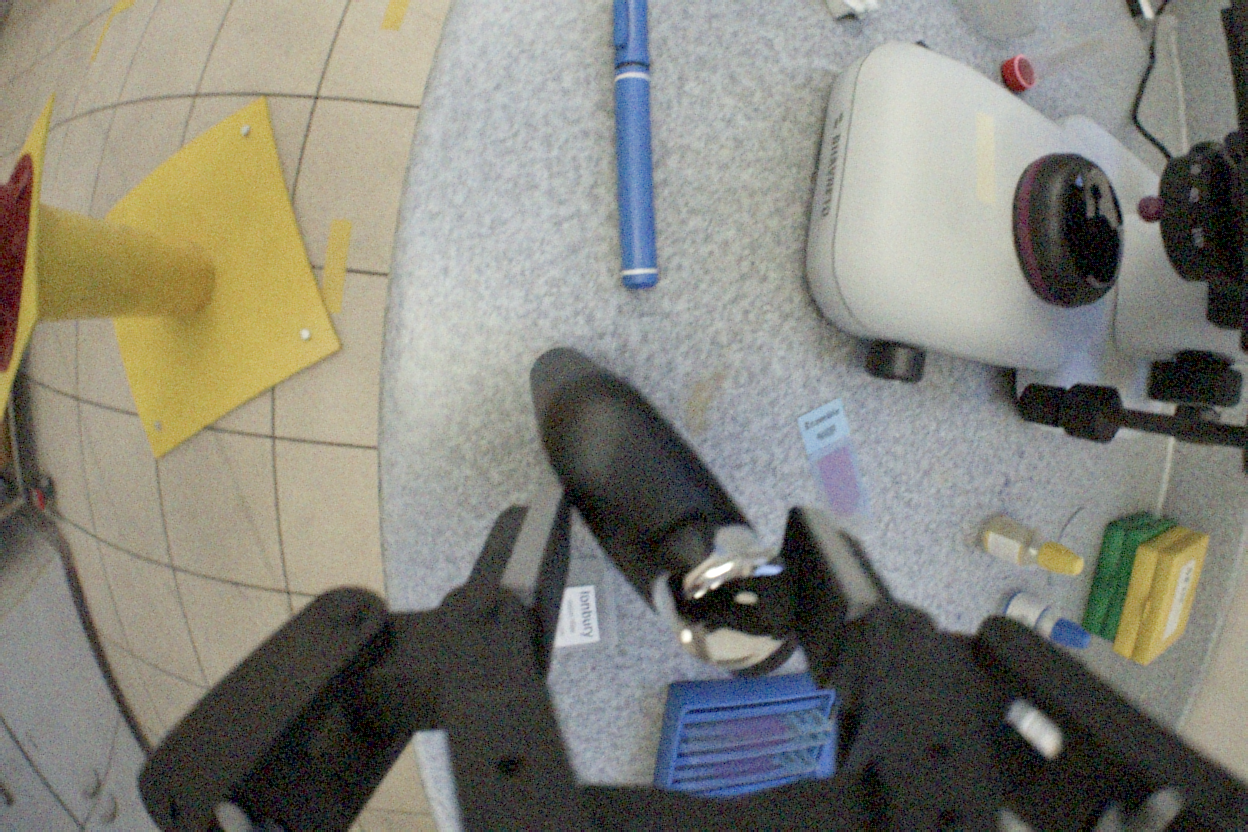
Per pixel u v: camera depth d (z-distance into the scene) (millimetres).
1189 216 165
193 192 571
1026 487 334
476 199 181
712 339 228
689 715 217
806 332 249
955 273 217
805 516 112
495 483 191
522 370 194
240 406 658
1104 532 394
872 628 76
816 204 230
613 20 198
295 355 699
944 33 279
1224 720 335
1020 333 241
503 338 190
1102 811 54
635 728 221
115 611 425
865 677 69
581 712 209
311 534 725
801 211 243
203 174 578
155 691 453
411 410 175
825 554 98
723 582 88
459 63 172
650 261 200
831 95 231
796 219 243
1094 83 356
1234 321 210
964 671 74
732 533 99
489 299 186
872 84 210
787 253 242
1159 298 283
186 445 598
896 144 206
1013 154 232
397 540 173
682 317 222
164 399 564
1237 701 330
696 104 217
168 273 460
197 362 602
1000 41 302
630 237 197
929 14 273
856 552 107
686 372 224
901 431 279
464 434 185
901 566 287
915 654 71
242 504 658
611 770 216
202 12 505
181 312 539
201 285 568
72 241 200
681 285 221
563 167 195
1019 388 303
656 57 207
